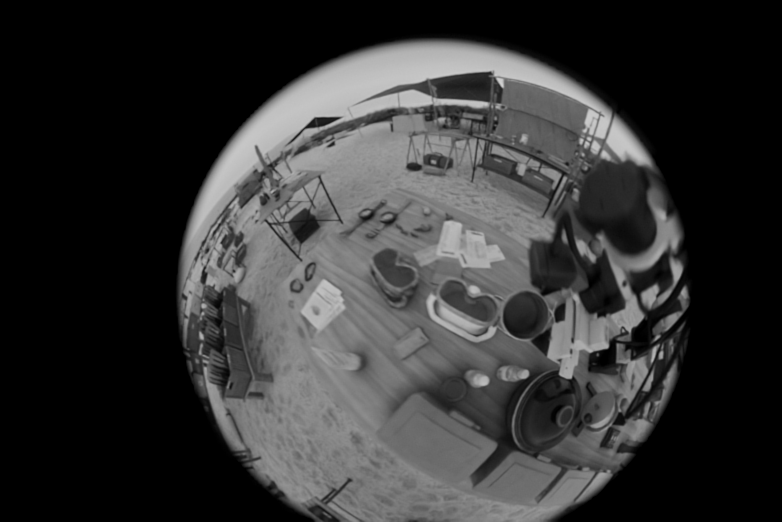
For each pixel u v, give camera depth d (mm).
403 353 364
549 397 220
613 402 162
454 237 510
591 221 67
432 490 575
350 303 424
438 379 341
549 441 179
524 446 193
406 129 4369
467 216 569
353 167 2613
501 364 351
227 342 535
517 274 457
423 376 345
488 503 454
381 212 592
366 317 406
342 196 1992
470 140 3528
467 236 512
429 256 485
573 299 144
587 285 117
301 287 443
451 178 2072
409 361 360
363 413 300
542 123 989
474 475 220
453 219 534
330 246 524
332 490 430
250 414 616
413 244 508
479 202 1774
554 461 199
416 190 1908
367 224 563
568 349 119
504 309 307
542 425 193
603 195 51
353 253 501
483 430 282
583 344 114
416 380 341
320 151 5166
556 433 178
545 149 1324
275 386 861
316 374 334
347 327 394
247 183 3481
